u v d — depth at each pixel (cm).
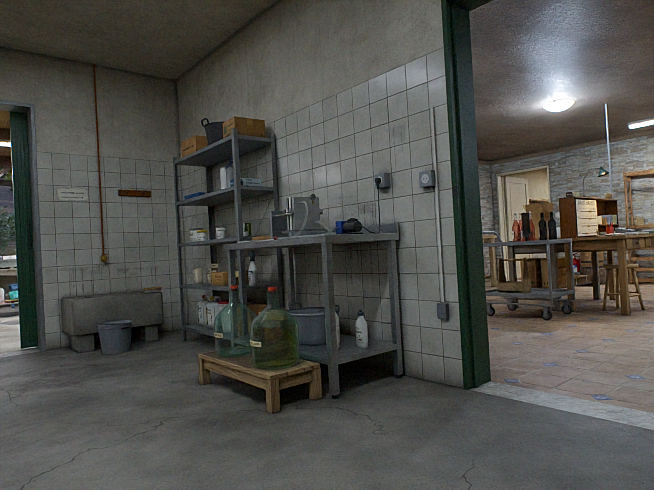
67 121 448.9
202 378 283.8
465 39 258.7
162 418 228.3
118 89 479.9
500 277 495.9
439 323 259.6
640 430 183.8
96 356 388.8
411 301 274.3
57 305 436.6
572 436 181.8
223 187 401.9
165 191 505.8
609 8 324.1
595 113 600.9
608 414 202.0
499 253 906.9
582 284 550.5
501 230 903.7
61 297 438.9
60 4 354.5
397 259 281.4
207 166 457.4
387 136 284.0
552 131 689.2
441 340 259.0
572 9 322.6
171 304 504.5
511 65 419.8
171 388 280.3
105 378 313.3
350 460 171.7
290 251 354.9
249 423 215.0
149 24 392.0
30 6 355.0
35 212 428.7
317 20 330.9
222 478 163.3
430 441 184.4
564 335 369.6
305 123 344.8
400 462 167.9
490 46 376.4
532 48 384.9
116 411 242.9
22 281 440.8
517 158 873.1
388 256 276.7
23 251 443.3
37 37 403.7
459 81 251.2
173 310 505.6
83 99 458.7
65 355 400.4
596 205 545.0
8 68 420.7
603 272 738.7
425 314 266.8
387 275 288.0
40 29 390.3
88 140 459.9
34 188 428.7
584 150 783.7
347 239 250.9
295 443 189.7
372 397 242.6
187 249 511.0
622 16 337.1
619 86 496.5
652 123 640.4
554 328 400.3
